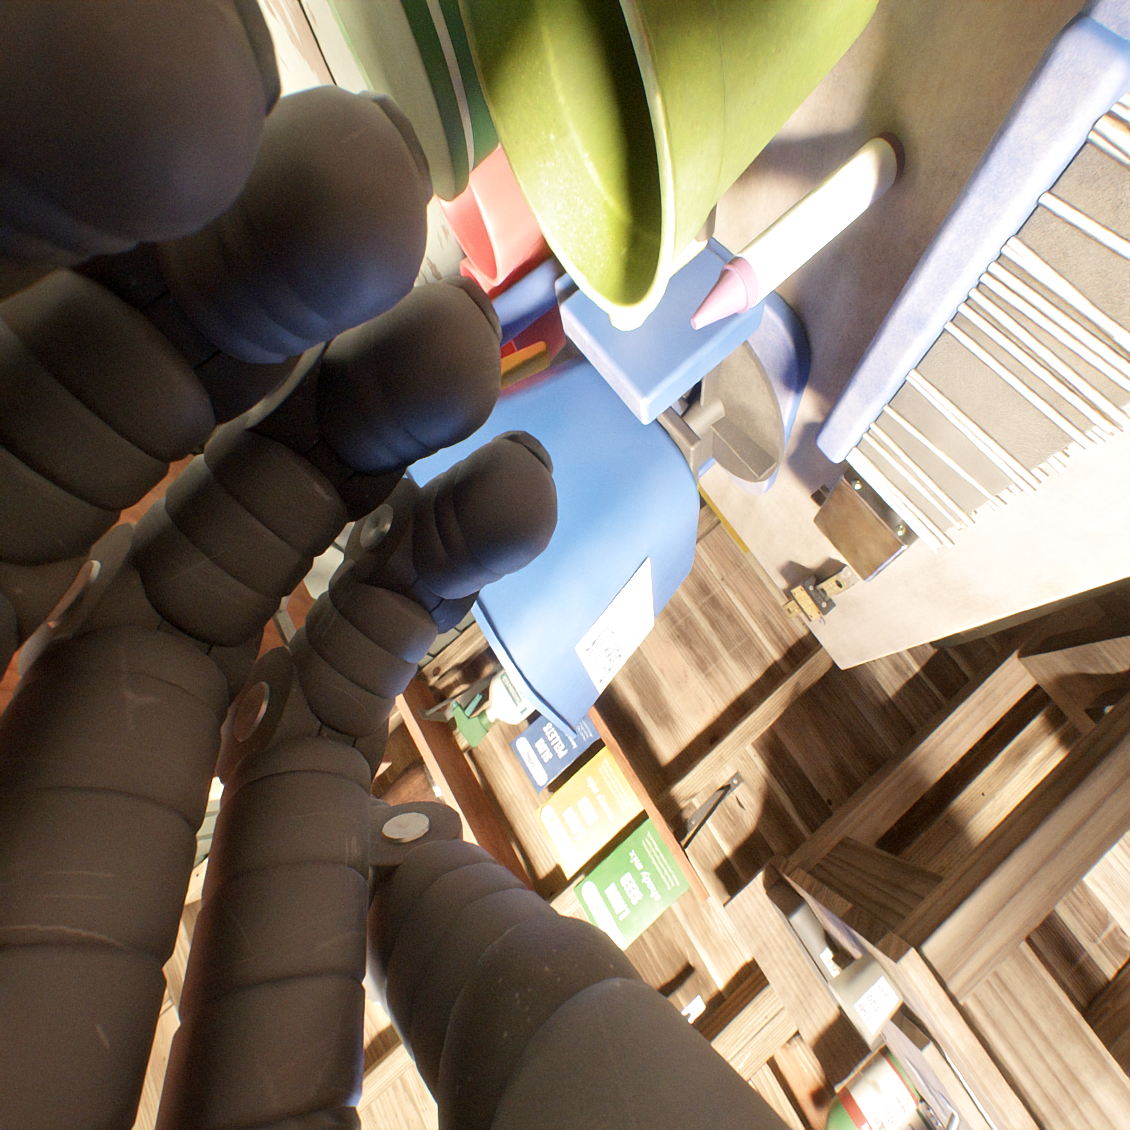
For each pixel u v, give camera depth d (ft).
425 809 0.267
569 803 3.503
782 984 3.449
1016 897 2.052
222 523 0.177
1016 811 2.268
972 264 0.489
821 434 0.807
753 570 4.495
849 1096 2.911
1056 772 2.279
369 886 0.224
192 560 0.175
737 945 3.873
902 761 3.532
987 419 0.583
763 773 4.104
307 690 0.210
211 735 0.176
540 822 3.494
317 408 0.180
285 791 0.189
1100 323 0.439
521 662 0.791
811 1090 3.625
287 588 0.200
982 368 0.555
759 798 4.074
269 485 0.180
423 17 0.612
